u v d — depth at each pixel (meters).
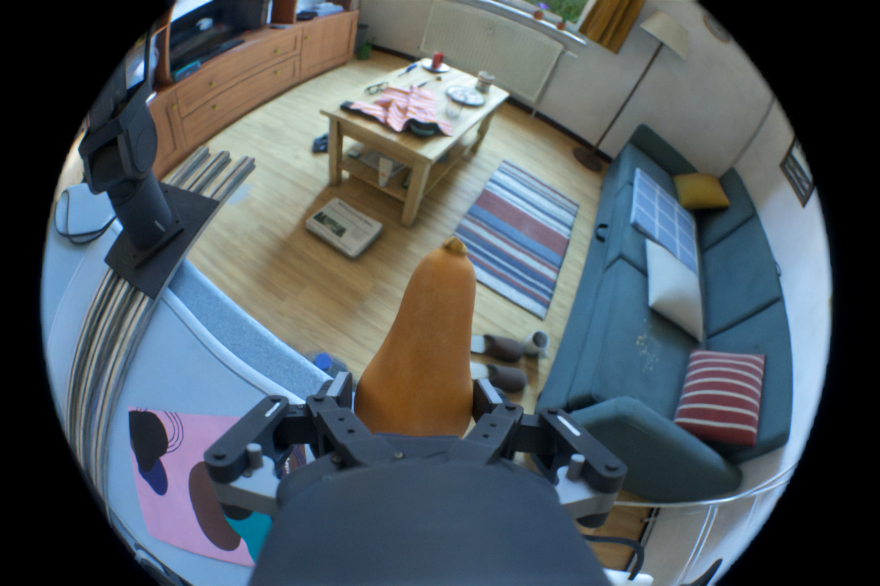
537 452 0.132
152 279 0.249
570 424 0.122
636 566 0.146
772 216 1.022
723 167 1.674
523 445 0.134
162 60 0.779
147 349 0.240
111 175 0.154
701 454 0.644
